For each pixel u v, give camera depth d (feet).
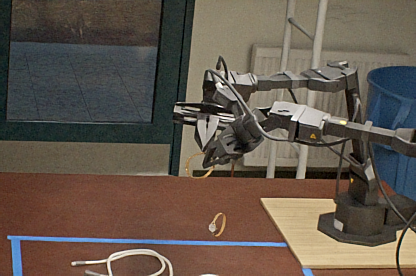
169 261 8.218
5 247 8.147
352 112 8.636
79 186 9.489
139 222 8.870
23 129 17.020
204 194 9.605
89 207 9.063
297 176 12.850
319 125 6.976
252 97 17.327
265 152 17.693
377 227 8.896
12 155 17.118
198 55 17.229
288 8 13.339
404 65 17.710
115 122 17.364
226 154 7.182
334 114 17.732
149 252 8.289
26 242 8.273
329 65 8.562
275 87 8.239
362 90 17.698
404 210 9.153
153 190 9.576
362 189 8.858
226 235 8.793
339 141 7.169
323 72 8.480
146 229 8.749
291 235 8.817
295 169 18.255
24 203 8.999
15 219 8.666
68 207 9.016
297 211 9.327
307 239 8.769
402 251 8.710
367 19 17.637
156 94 17.302
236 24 17.192
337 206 8.948
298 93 17.473
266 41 17.393
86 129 17.245
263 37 17.360
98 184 9.580
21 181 9.461
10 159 17.132
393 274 8.367
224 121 7.789
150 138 17.527
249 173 18.069
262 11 17.211
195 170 17.843
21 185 9.372
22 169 17.231
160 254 8.322
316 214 9.302
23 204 8.976
